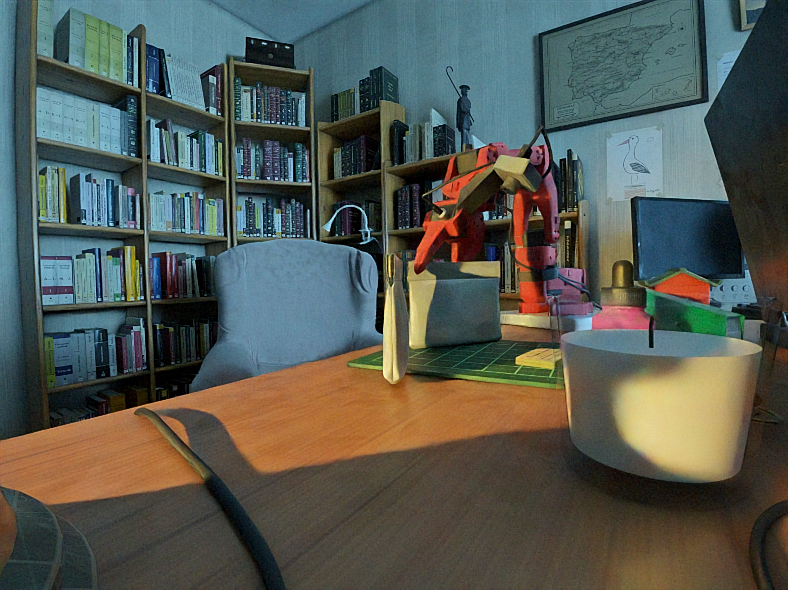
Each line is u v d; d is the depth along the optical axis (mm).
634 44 1591
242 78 2306
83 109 1571
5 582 66
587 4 1693
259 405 239
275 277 1677
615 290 319
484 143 1999
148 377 1816
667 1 1513
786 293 338
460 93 2060
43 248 1652
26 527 82
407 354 299
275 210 2264
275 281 1673
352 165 2227
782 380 258
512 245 1733
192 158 1983
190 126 2171
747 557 97
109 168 1820
